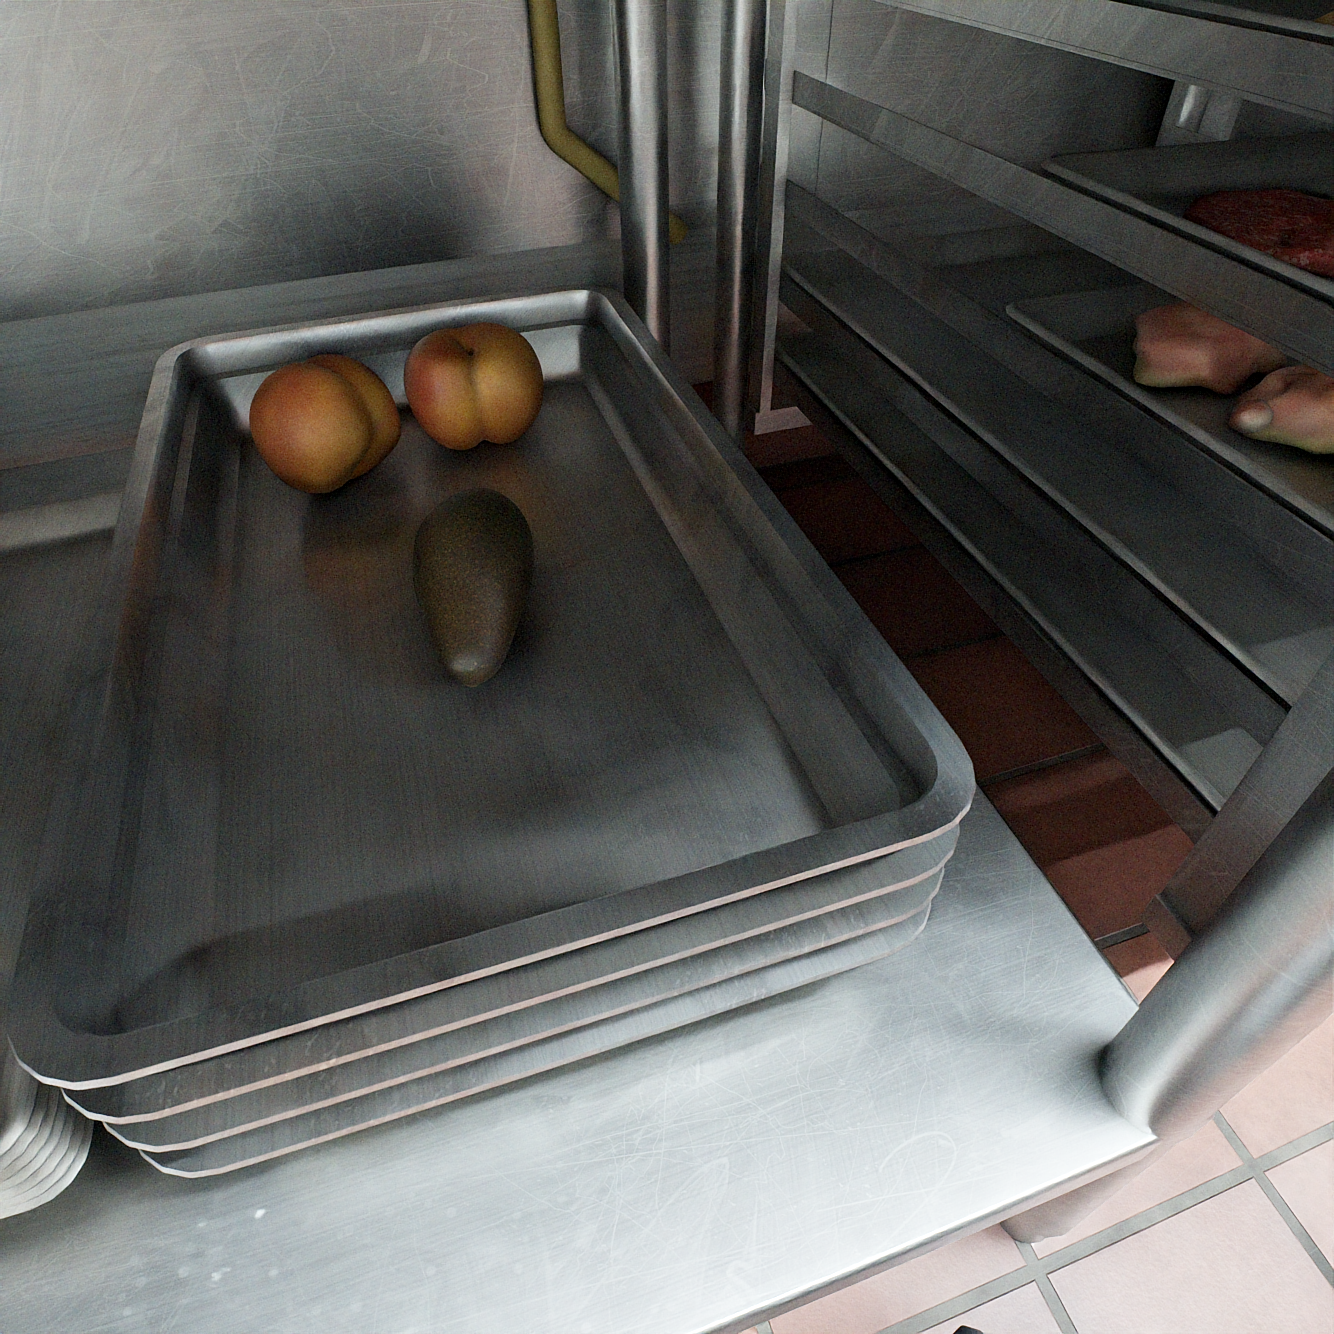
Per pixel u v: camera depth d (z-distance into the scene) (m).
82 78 0.650
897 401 0.646
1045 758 0.758
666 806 0.378
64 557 0.580
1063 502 0.508
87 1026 0.264
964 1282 0.482
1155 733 0.482
